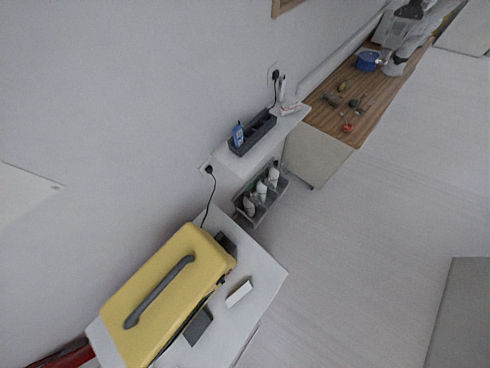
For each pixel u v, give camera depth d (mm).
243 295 632
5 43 244
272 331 1343
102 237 583
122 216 598
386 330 1320
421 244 1609
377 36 1679
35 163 342
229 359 578
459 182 1904
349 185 1937
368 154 2136
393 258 1560
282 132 832
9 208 348
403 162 2059
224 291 673
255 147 792
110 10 302
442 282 1457
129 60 364
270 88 873
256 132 772
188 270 487
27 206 370
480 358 1005
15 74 265
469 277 1325
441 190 1865
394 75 1448
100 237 576
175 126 553
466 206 1769
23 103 287
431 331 1307
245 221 1757
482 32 2865
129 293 465
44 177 366
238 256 734
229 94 663
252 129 782
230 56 562
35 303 528
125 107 409
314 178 1714
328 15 903
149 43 373
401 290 1440
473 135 2221
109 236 605
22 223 383
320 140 1299
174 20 385
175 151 615
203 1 408
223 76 588
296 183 1975
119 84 374
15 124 293
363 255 1582
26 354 622
